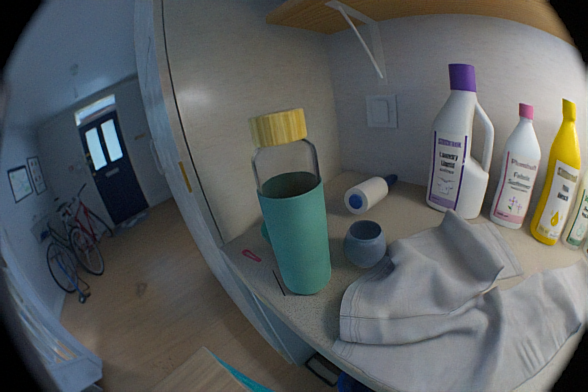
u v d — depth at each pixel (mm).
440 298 172
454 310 155
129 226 2561
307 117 476
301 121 161
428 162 406
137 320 1021
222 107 327
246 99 355
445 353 119
